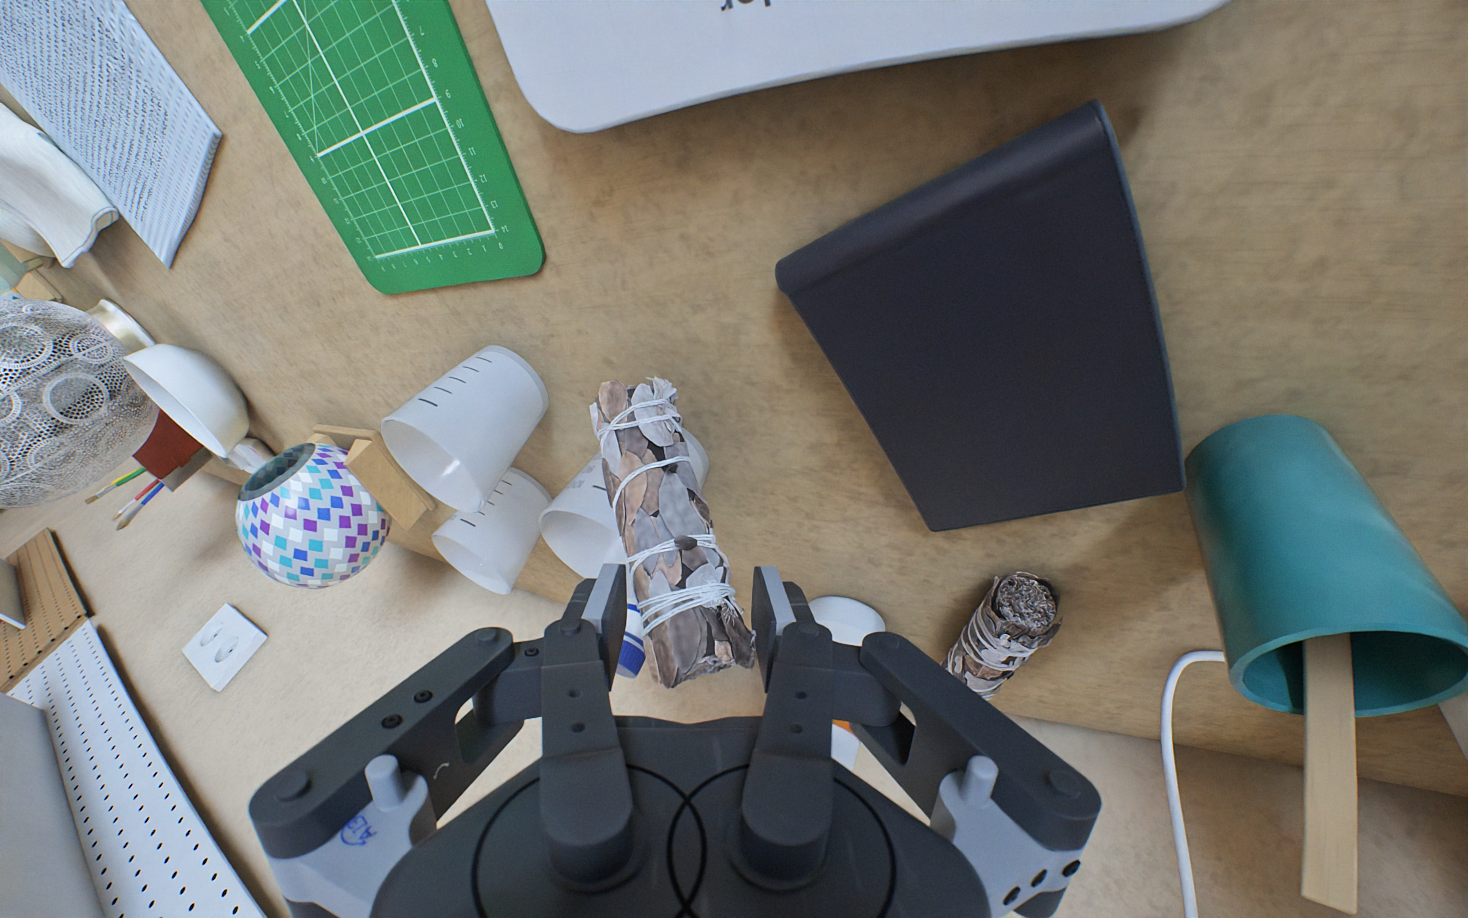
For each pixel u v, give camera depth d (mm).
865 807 68
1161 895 222
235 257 274
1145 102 88
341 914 58
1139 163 96
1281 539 98
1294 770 239
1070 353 119
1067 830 63
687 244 160
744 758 79
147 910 312
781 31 93
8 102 252
